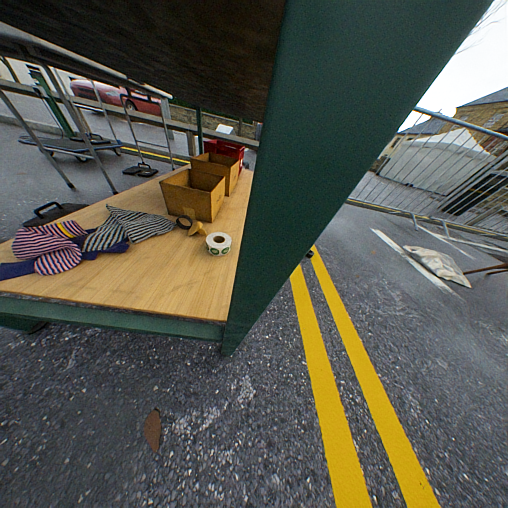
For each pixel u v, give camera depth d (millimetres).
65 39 294
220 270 399
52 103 1654
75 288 288
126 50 273
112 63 406
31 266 301
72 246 327
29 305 266
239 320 162
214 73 281
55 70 1309
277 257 74
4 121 1918
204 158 866
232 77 277
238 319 159
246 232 63
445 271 1073
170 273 359
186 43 191
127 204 557
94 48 308
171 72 350
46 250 307
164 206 601
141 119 1940
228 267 413
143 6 139
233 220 626
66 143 1364
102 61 411
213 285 358
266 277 89
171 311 292
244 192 936
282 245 67
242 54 183
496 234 2079
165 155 2107
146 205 579
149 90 1089
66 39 293
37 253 304
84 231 383
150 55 269
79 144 1419
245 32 140
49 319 264
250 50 169
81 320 265
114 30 203
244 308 132
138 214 493
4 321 340
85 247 348
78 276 308
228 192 803
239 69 232
